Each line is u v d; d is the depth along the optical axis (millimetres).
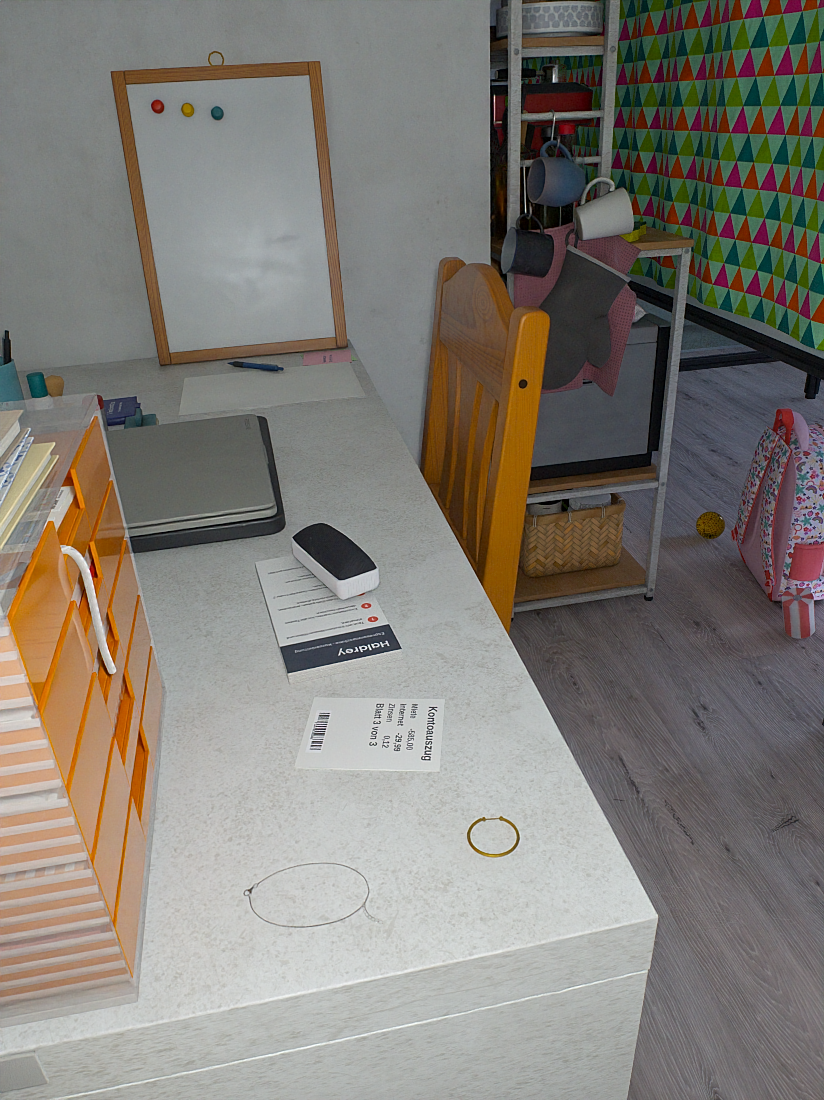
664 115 1851
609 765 1603
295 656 696
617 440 1915
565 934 467
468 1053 501
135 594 602
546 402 1834
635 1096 1064
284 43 1428
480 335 963
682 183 1808
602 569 2153
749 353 3265
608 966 487
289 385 1400
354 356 1558
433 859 518
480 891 495
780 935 1260
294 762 600
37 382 1197
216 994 443
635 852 1415
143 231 1474
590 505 2076
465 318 1023
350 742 615
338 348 1615
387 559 861
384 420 1237
